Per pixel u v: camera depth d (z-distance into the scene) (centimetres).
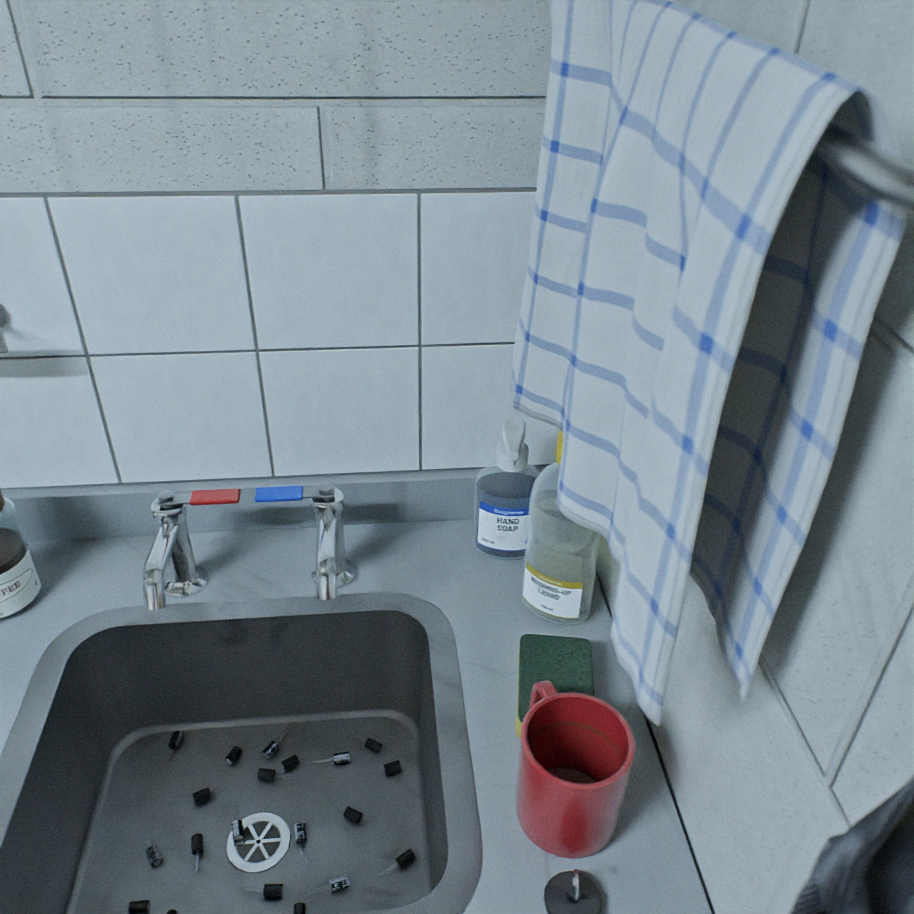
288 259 77.6
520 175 76.0
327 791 84.1
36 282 76.5
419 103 71.6
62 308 78.1
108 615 83.0
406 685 89.0
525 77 71.3
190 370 83.1
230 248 76.5
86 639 80.6
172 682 86.6
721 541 50.3
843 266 34.4
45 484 89.0
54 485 89.2
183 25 66.6
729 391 45.6
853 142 28.6
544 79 71.6
